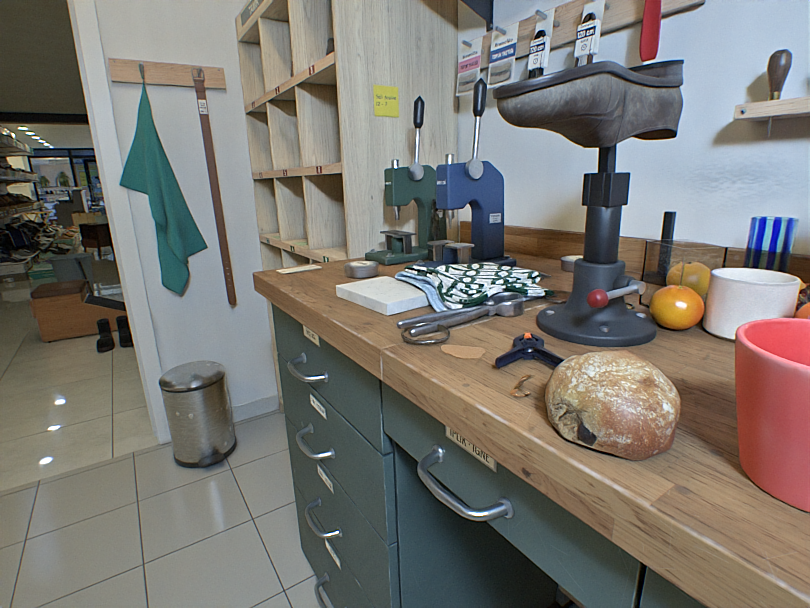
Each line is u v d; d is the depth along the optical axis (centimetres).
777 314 48.5
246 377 207.2
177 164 173.1
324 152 138.7
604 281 53.6
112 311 339.3
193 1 164.2
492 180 93.1
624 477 29.1
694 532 24.4
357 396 69.3
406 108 118.2
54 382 254.9
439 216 113.2
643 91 48.9
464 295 67.6
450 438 48.9
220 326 195.6
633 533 27.7
